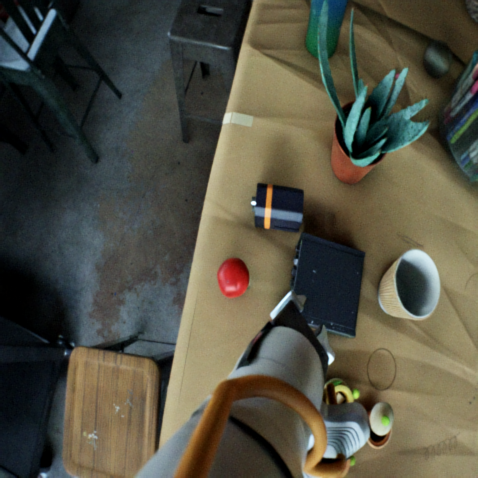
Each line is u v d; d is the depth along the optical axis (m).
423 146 0.663
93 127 1.663
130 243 1.523
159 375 0.789
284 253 0.602
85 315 1.440
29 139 1.646
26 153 1.626
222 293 0.584
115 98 1.706
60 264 1.490
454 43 0.728
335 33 0.636
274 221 0.560
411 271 0.554
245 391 0.127
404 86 0.698
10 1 0.859
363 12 0.747
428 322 0.580
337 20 0.602
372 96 0.526
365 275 0.597
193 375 0.551
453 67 0.723
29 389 1.171
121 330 1.433
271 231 0.611
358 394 0.516
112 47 1.793
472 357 0.566
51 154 1.625
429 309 0.484
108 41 1.805
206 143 1.647
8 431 1.127
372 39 0.726
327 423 0.215
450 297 0.591
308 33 0.670
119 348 1.180
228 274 0.525
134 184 1.590
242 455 0.098
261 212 0.545
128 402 0.770
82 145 1.475
